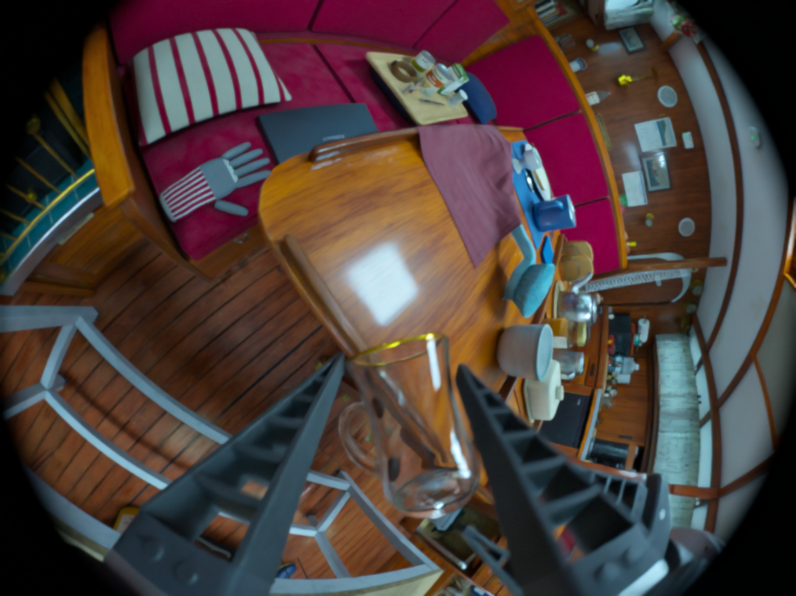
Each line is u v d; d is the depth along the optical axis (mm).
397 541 489
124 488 271
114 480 252
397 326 204
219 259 495
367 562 913
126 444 341
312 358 859
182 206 262
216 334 635
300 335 834
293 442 50
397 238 207
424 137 218
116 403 352
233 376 662
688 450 484
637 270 1071
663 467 572
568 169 1032
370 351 96
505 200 316
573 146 931
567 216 392
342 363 108
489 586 512
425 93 575
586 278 496
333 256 168
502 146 307
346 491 761
